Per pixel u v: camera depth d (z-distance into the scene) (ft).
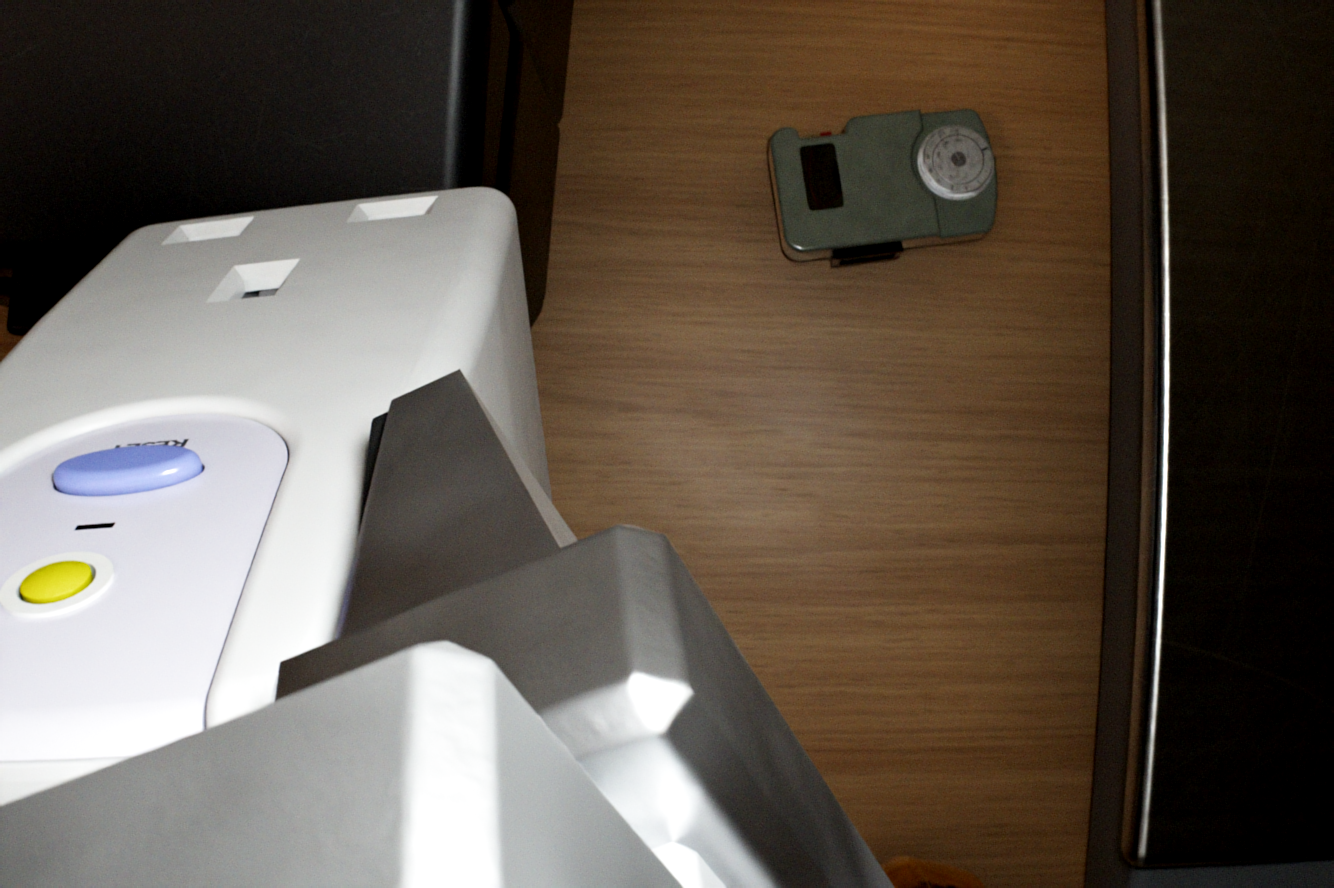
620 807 0.175
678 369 1.119
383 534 0.248
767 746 0.199
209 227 0.523
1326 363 0.907
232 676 0.232
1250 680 0.895
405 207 0.523
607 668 0.172
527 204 0.955
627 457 1.115
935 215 1.059
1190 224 0.914
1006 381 1.113
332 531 0.280
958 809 1.093
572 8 1.110
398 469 0.267
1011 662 1.100
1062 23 1.130
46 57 0.743
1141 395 0.999
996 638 1.101
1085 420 1.110
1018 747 1.096
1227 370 0.908
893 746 1.098
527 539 0.225
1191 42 0.922
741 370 1.118
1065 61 1.128
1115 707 1.020
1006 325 1.116
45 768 0.223
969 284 1.119
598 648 0.175
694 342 1.120
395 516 0.252
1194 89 0.920
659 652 0.174
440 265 0.442
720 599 1.107
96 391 0.365
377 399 0.343
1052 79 1.128
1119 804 0.988
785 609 1.106
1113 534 1.057
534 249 1.010
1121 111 1.059
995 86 1.128
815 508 1.110
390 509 0.255
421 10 0.733
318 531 0.280
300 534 0.280
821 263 1.122
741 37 1.134
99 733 0.226
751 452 1.114
